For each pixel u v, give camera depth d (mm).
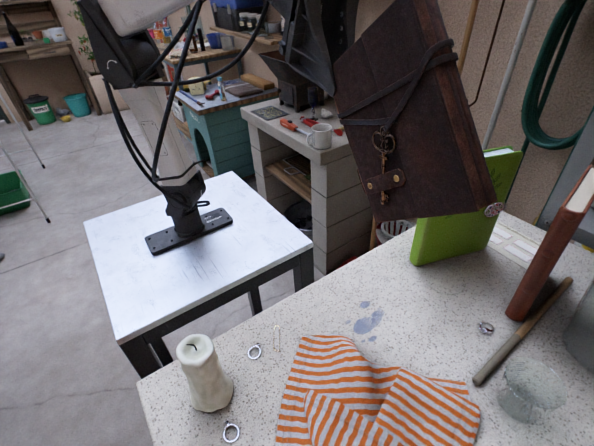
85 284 1901
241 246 753
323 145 1376
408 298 589
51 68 4056
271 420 443
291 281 1836
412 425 422
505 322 542
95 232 822
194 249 753
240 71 2793
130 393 1395
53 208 2544
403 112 330
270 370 497
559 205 691
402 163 355
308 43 413
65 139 3612
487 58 1156
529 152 1211
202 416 452
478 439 415
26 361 1539
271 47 2344
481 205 296
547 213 716
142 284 677
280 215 838
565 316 545
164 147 643
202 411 457
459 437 412
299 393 467
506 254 661
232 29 2216
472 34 1219
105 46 524
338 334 532
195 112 2232
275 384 481
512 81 1169
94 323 1685
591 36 961
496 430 421
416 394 444
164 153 651
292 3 392
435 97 294
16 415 1352
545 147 1062
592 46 967
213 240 775
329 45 444
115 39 515
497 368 483
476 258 657
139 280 686
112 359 1522
